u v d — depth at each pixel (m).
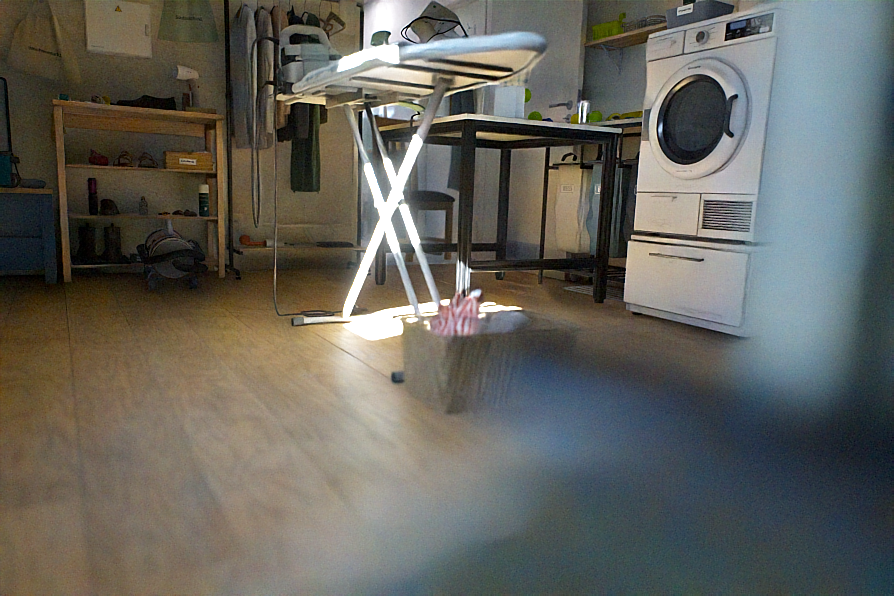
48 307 2.750
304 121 3.717
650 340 2.521
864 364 0.242
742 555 0.182
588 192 3.709
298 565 0.947
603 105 4.040
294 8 4.086
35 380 1.766
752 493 0.128
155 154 3.838
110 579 0.903
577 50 3.932
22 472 1.219
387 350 2.218
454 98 5.387
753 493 0.128
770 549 0.127
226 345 2.211
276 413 1.570
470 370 1.592
